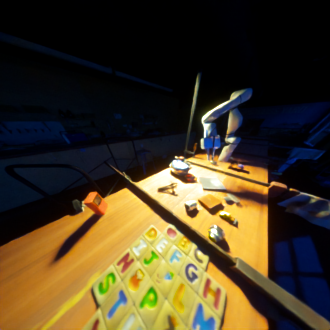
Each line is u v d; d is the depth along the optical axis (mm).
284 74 4530
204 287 234
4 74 1924
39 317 201
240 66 2363
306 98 5241
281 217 1308
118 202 489
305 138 4487
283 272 831
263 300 220
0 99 2017
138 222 391
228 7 1180
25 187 1447
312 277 804
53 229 367
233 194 540
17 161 1276
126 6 1850
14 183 1352
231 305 214
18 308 211
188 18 2080
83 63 1962
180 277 248
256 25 1569
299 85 5188
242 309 209
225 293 225
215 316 198
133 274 253
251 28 1526
